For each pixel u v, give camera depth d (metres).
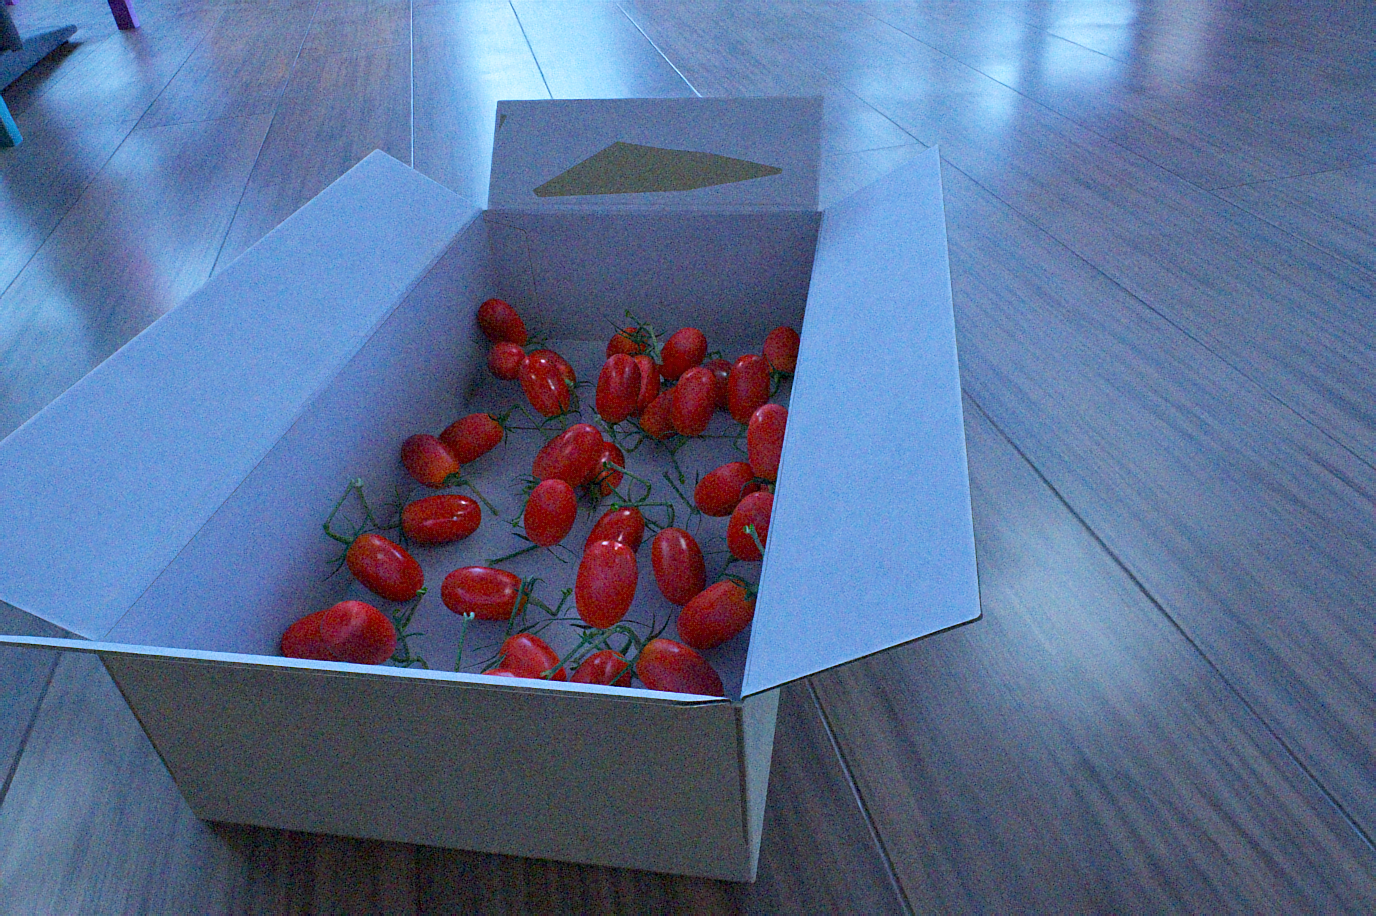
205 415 0.450
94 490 0.398
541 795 0.365
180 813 0.420
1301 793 0.396
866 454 0.385
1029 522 0.542
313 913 0.379
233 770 0.389
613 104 0.683
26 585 0.359
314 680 0.346
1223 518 0.535
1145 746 0.418
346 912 0.378
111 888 0.393
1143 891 0.366
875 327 0.466
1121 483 0.565
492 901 0.379
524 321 0.734
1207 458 0.579
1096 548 0.521
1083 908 0.362
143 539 0.393
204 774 0.394
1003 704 0.441
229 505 0.428
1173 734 0.422
